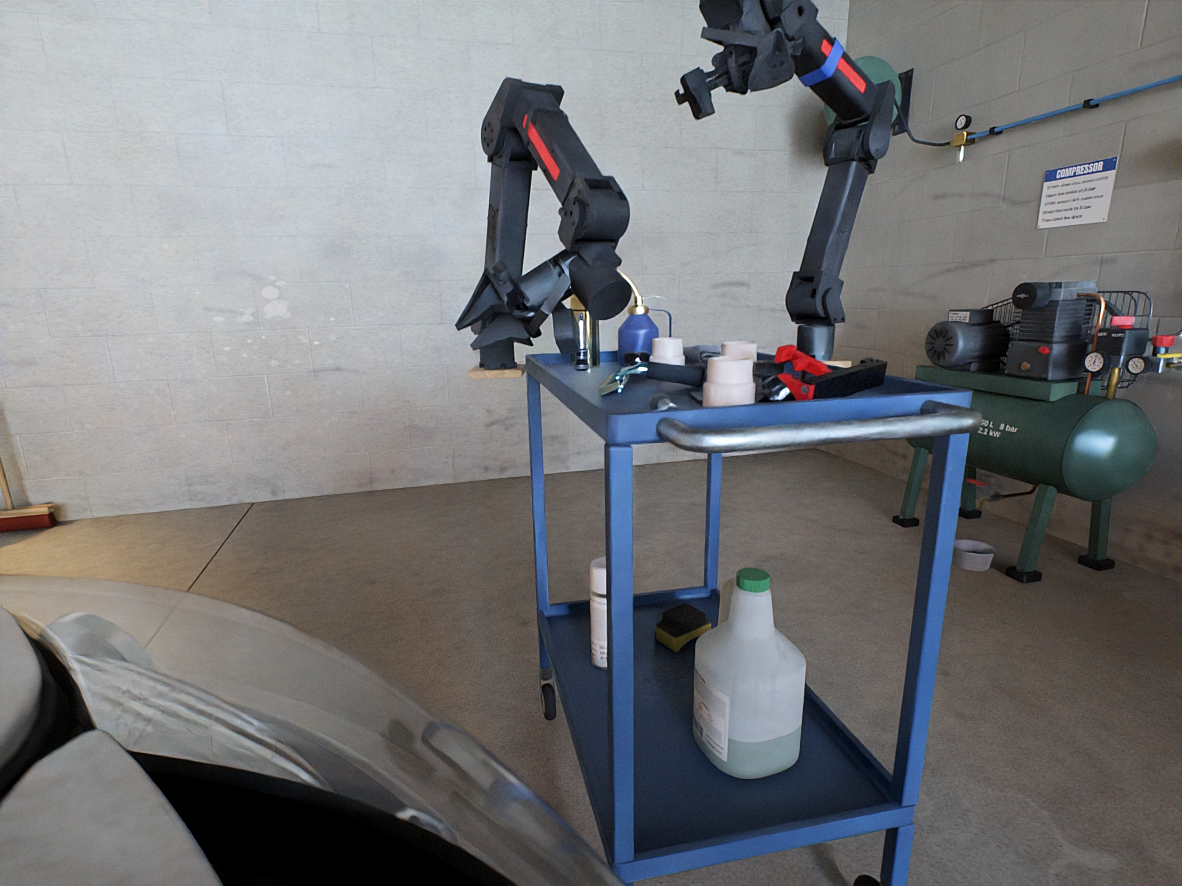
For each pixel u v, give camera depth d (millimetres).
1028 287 1914
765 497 2817
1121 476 1786
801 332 1063
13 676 175
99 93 2445
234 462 2894
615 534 639
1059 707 1383
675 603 1407
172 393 2761
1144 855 1024
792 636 1693
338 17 2577
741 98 3061
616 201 758
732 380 690
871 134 983
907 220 2843
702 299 3262
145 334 2682
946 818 1105
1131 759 1228
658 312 3221
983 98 2425
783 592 1938
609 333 3184
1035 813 1110
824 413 650
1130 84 1940
